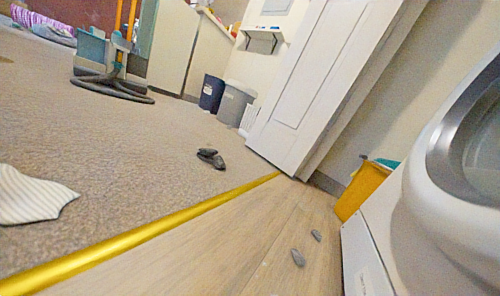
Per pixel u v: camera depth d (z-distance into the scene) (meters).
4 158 0.185
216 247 0.226
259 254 0.247
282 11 1.228
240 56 1.513
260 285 0.200
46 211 0.155
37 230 0.141
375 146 0.630
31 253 0.123
